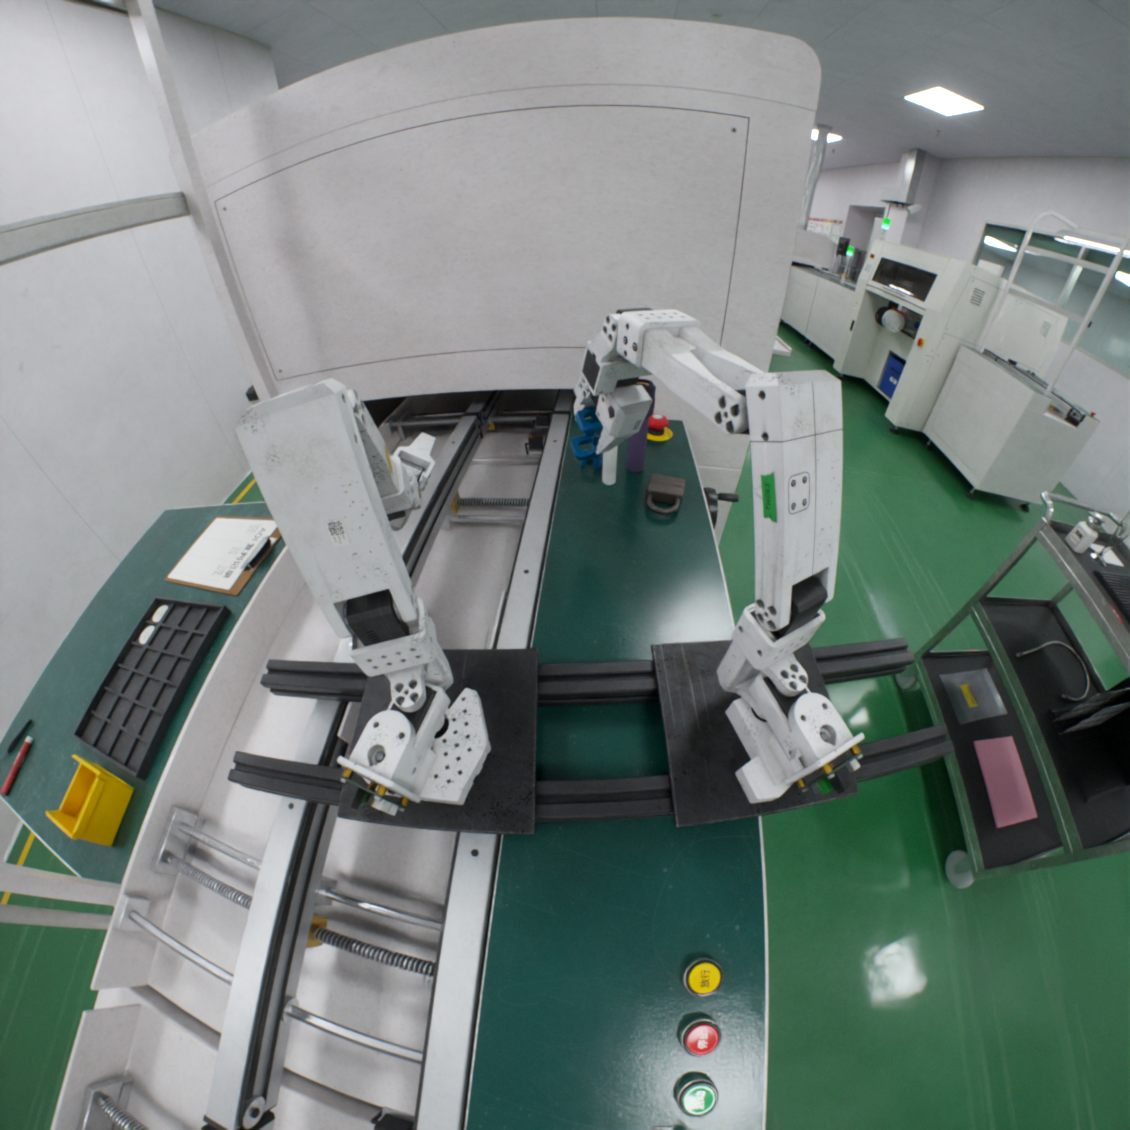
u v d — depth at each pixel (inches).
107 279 39.17
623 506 21.21
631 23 9.39
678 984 7.92
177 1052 6.29
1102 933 18.15
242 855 11.87
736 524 73.13
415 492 12.93
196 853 12.57
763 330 22.54
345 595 7.99
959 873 28.66
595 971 8.34
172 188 43.58
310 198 16.47
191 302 61.57
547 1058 6.60
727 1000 7.43
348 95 11.82
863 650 13.56
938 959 24.56
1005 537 71.41
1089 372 72.71
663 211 17.71
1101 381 68.62
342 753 13.95
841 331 129.28
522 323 24.07
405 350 25.66
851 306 112.08
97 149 24.81
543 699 13.70
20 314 25.69
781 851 37.10
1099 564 21.80
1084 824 17.05
